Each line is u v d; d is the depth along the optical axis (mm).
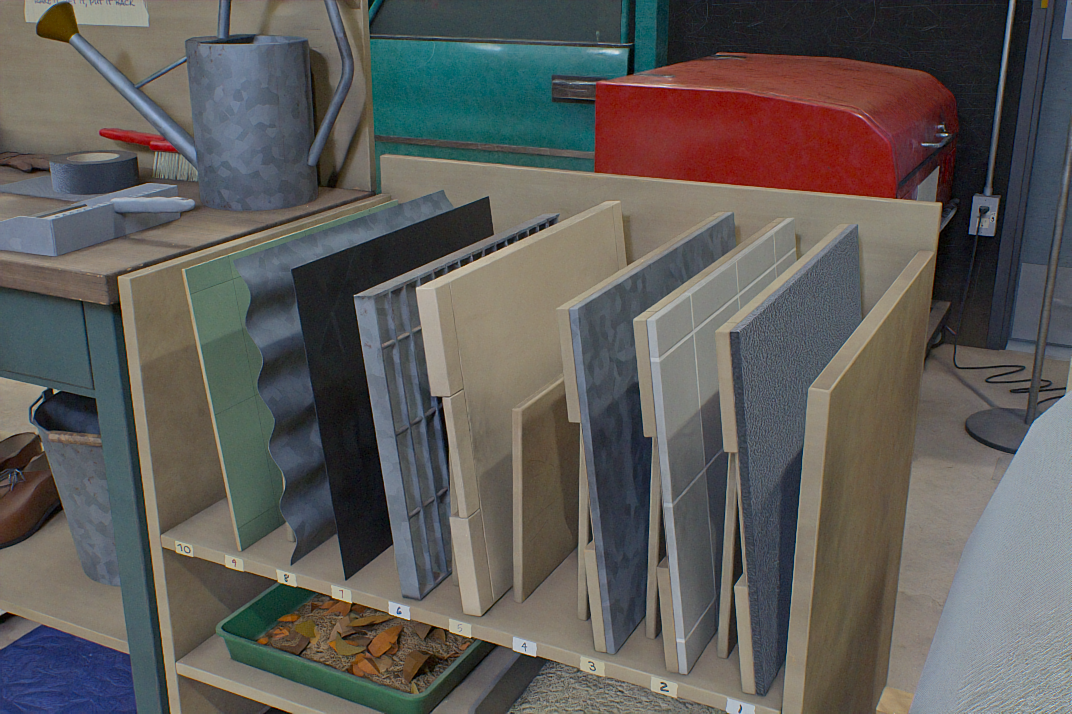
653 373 1113
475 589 1295
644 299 1279
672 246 1366
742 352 1070
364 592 1360
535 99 3526
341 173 1888
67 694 1935
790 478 1226
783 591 1213
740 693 1174
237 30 1899
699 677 1200
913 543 2423
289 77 1709
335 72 1836
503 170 1750
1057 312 3553
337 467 1363
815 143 2667
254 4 1869
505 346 1336
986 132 3413
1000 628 418
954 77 3408
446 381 1229
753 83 2846
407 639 1559
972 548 614
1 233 1509
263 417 1481
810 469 1055
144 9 1975
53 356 1549
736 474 1138
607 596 1215
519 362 1367
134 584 1613
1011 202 3438
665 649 1201
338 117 1859
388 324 1280
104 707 1902
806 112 2656
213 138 1715
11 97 2184
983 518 637
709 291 1226
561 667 1521
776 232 1439
